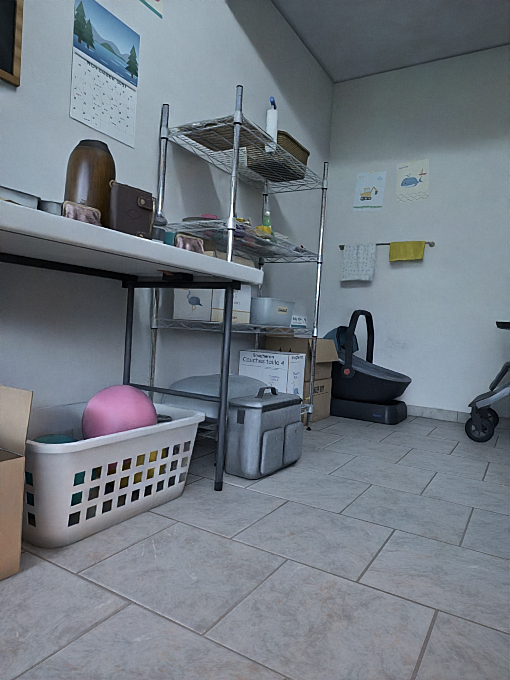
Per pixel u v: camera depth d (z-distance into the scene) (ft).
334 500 4.993
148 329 6.549
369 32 9.500
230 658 2.531
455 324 10.111
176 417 5.163
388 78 10.871
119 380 6.149
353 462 6.493
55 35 5.026
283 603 3.067
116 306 6.018
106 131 5.676
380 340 10.941
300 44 9.884
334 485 5.477
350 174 11.331
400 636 2.804
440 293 10.270
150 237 4.105
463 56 10.051
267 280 9.356
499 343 9.678
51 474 3.476
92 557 3.504
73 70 5.228
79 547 3.644
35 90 4.874
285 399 5.953
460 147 10.075
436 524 4.517
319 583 3.335
